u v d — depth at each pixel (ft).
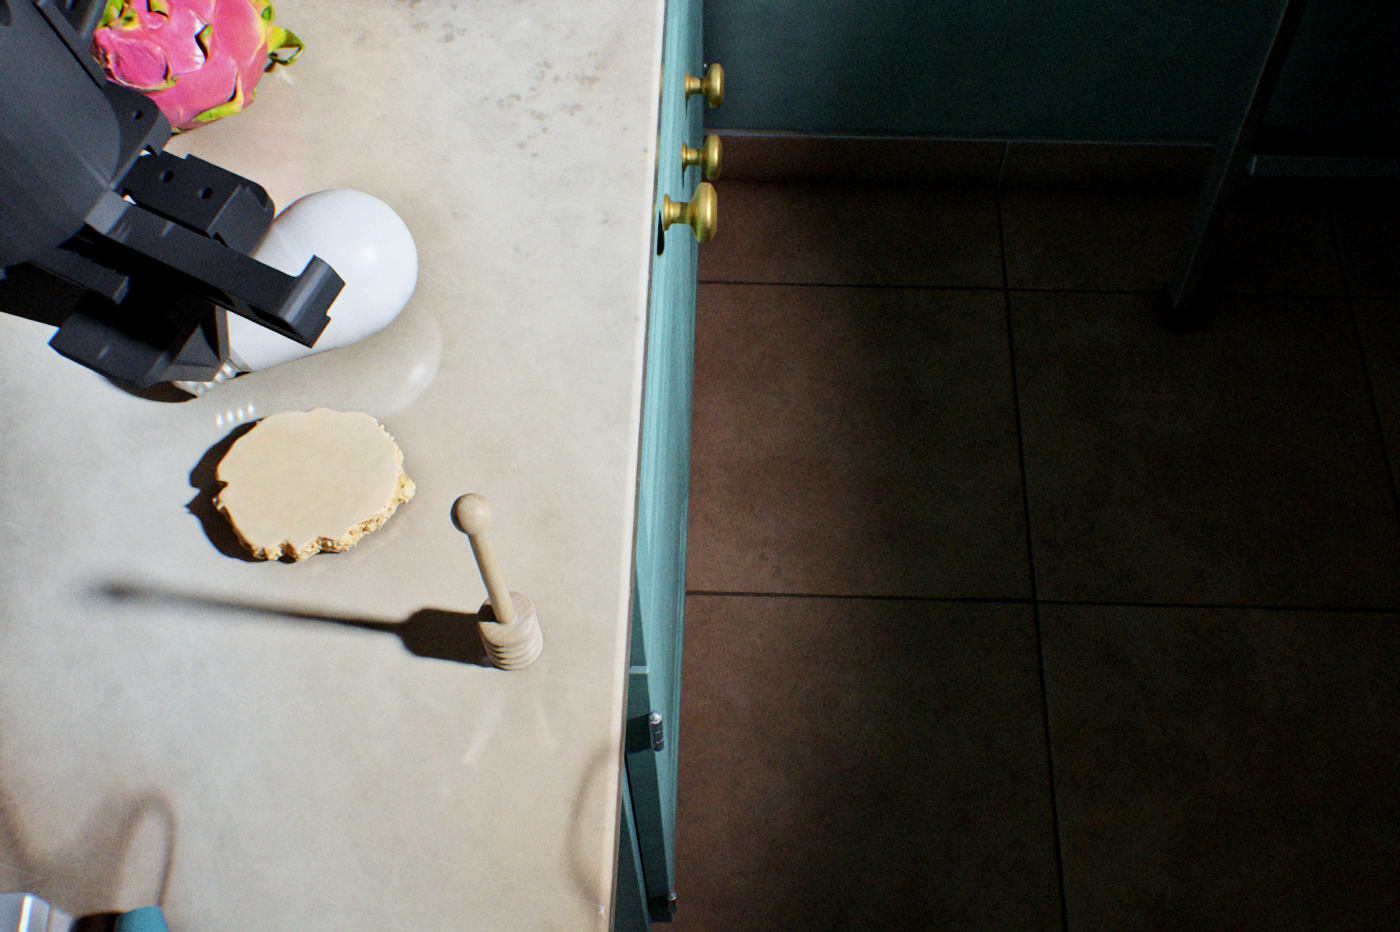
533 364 1.868
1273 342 5.442
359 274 1.749
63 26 1.063
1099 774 4.610
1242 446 5.216
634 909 3.752
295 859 1.550
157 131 1.130
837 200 5.785
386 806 1.579
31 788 1.589
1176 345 5.436
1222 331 5.468
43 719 1.629
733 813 4.549
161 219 1.107
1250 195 5.796
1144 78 5.303
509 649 1.603
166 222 1.106
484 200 2.004
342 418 1.786
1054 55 5.216
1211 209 4.980
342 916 1.521
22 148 1.015
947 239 5.686
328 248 1.736
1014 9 5.031
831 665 4.795
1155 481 5.144
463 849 1.556
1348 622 4.870
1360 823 4.530
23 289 1.277
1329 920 4.383
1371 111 5.417
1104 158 5.652
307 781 1.593
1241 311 5.514
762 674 4.780
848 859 4.476
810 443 5.222
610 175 2.026
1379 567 4.975
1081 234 5.697
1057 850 4.496
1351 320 5.493
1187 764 4.626
